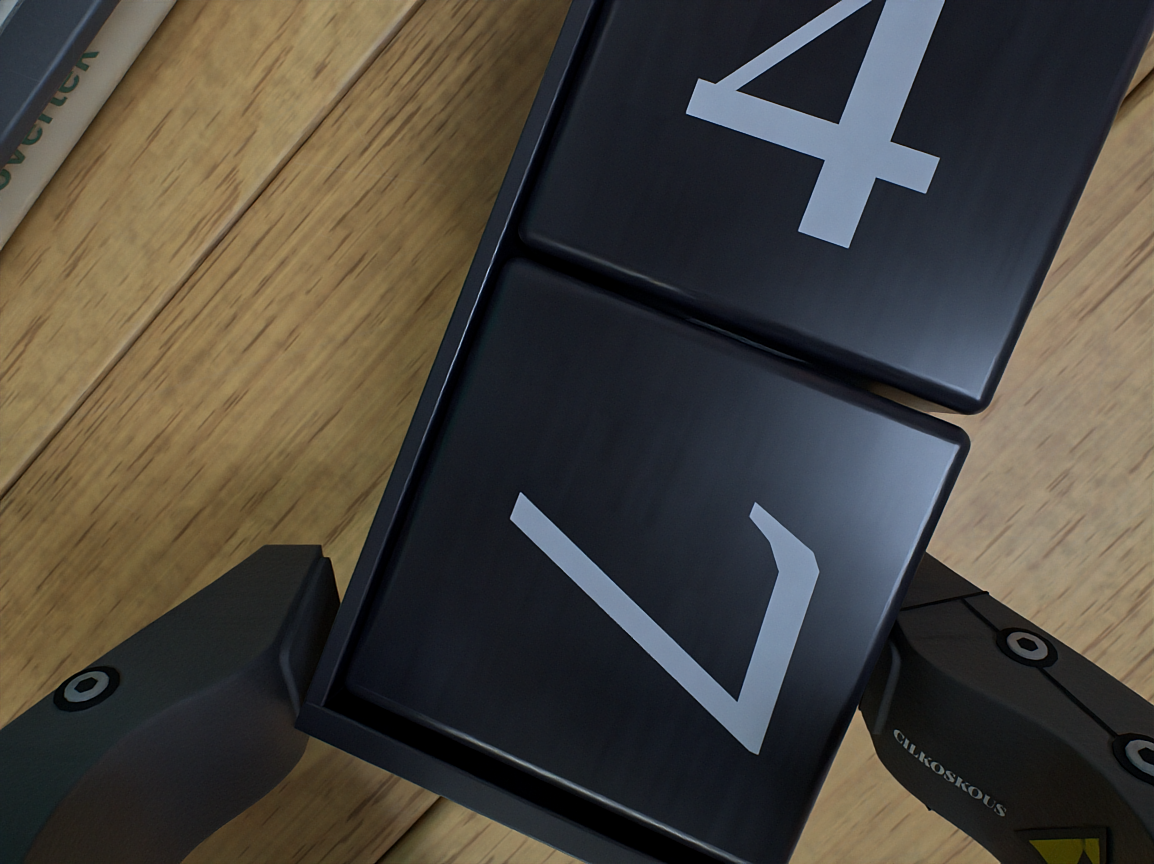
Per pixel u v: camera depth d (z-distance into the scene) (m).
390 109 0.177
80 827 0.079
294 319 0.181
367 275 0.179
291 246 0.180
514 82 0.174
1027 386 0.164
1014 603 0.165
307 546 0.112
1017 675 0.089
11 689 0.192
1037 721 0.083
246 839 0.186
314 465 0.182
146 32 0.171
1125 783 0.076
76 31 0.144
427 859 0.181
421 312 0.178
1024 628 0.096
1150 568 0.162
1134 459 0.162
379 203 0.178
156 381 0.185
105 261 0.186
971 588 0.102
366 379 0.179
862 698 0.107
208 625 0.098
